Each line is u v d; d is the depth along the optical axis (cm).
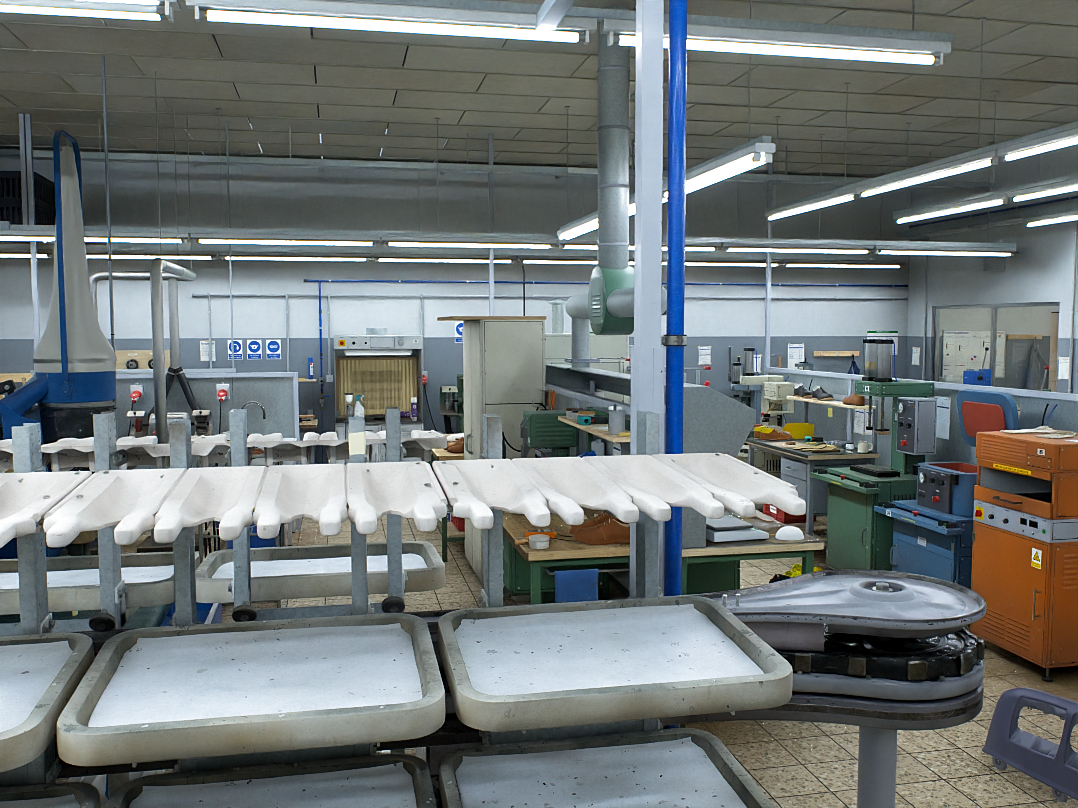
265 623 187.6
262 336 1047.5
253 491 162.6
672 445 219.9
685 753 203.9
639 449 210.9
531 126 873.9
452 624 191.4
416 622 189.2
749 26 331.9
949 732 442.8
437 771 211.1
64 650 178.7
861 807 238.3
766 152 433.5
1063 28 587.3
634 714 159.7
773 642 220.6
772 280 1162.9
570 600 430.5
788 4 542.5
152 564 255.6
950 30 592.1
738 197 1146.0
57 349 593.6
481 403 664.3
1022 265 999.7
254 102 779.1
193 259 1027.0
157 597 217.4
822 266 1128.1
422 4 309.2
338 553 265.6
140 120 844.1
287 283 1048.5
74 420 806.3
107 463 205.1
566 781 192.7
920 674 213.7
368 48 630.4
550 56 648.5
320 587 224.1
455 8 311.6
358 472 180.0
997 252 946.7
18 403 590.4
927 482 616.5
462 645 185.7
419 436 256.9
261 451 576.4
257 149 983.0
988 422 608.7
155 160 843.1
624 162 555.1
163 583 218.4
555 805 183.8
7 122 845.5
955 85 726.3
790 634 220.1
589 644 187.2
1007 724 399.0
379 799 185.4
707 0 538.6
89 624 203.9
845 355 1188.1
